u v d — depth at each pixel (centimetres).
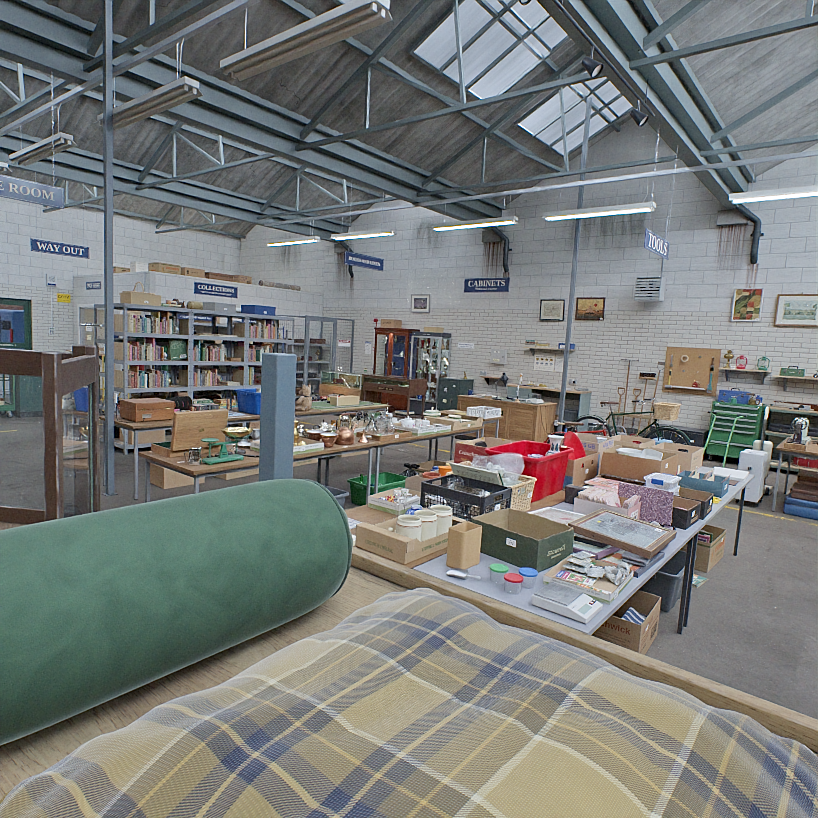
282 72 669.5
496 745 31.1
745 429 882.6
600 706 35.4
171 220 1530.7
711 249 939.3
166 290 1183.9
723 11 500.9
